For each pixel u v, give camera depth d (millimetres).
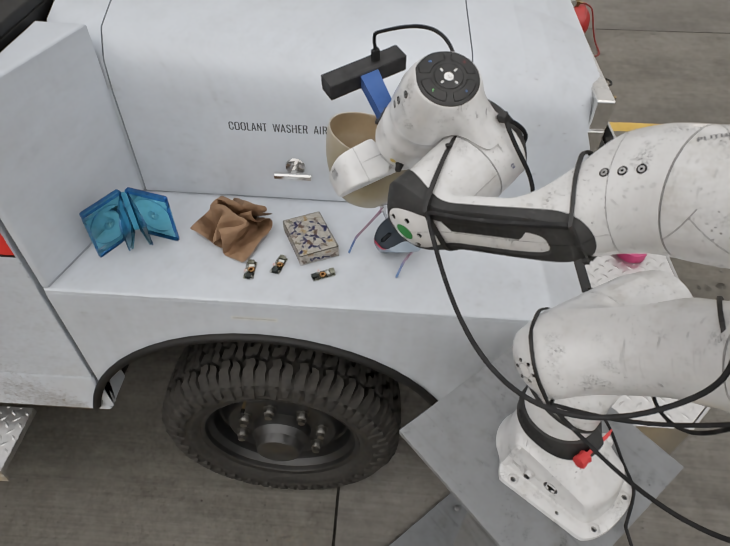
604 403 754
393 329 1177
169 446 1974
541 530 862
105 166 1232
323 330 1197
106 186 1251
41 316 1229
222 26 1157
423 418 988
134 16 1147
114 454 1952
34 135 1032
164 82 1168
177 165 1319
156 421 2039
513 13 1330
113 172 1262
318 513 1824
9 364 1387
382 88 775
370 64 777
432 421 984
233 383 1407
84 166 1172
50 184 1097
